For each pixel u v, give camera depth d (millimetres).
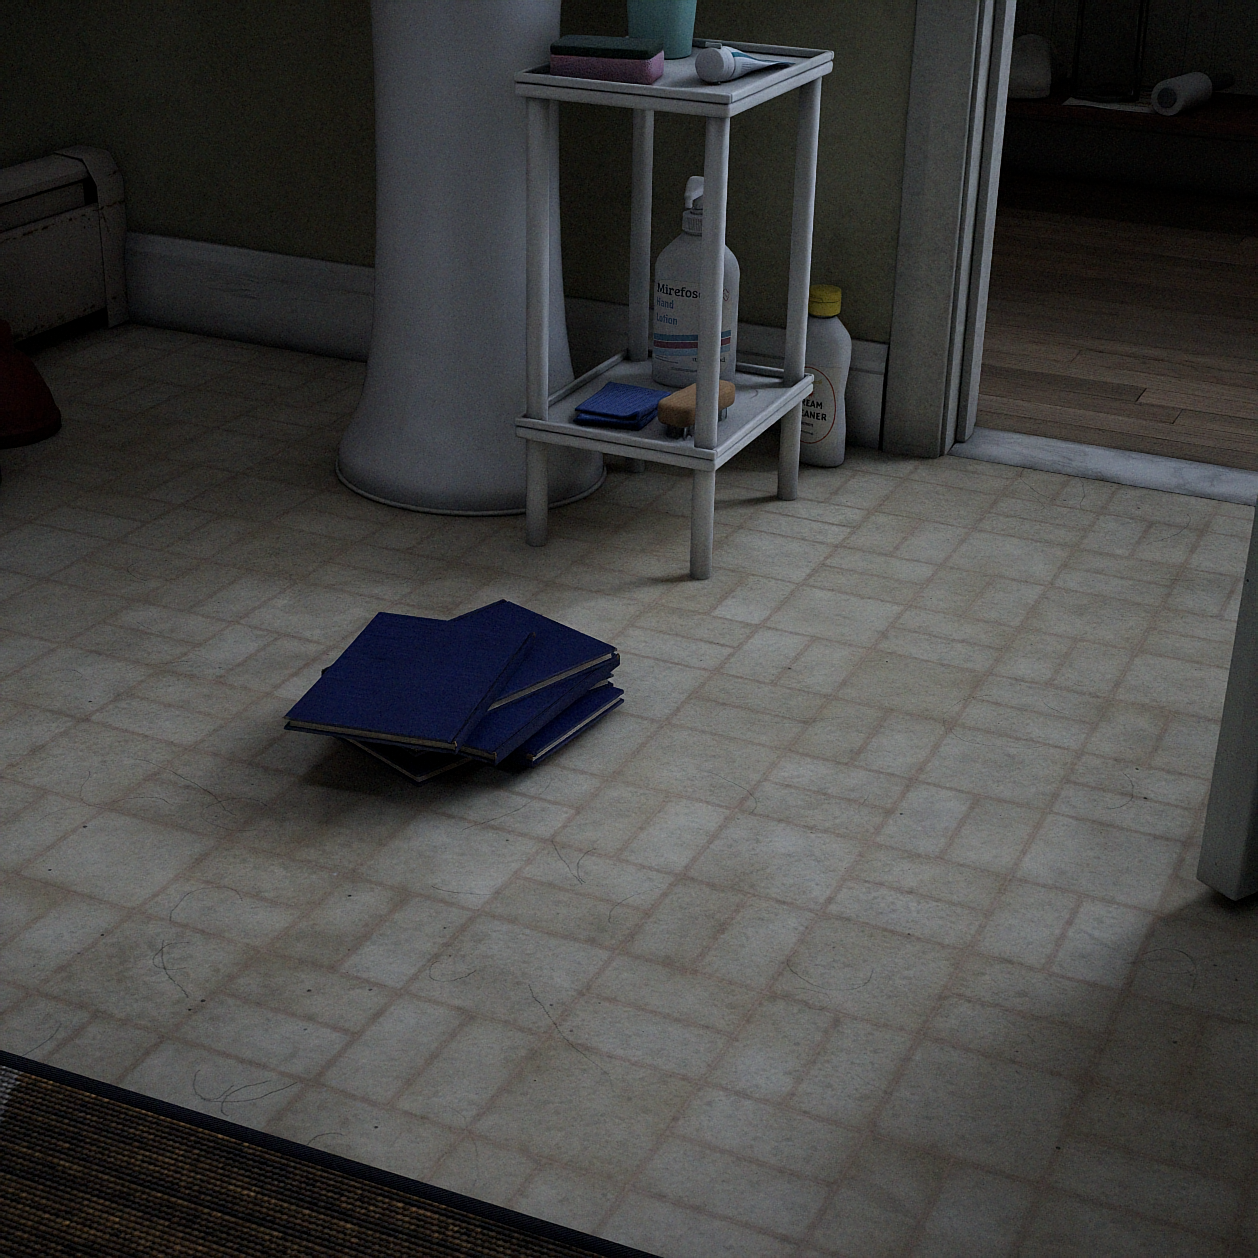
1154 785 1536
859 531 1983
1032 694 1670
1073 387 2403
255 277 2458
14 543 1917
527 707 1538
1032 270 2879
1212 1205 1112
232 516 1988
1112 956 1328
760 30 2091
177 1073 1199
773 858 1430
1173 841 1462
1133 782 1539
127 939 1324
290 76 2348
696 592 1844
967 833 1466
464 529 1969
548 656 1594
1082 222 3142
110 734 1578
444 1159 1134
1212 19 3244
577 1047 1229
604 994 1279
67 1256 1044
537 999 1273
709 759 1559
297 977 1289
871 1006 1273
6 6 2357
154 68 2424
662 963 1311
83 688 1648
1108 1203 1112
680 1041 1236
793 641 1754
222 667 1687
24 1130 1133
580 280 2287
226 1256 1046
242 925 1341
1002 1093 1197
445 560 1899
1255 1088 1205
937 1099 1190
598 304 2282
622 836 1454
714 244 1739
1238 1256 1076
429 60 1867
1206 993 1292
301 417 2255
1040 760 1568
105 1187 1092
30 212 2387
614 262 2261
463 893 1382
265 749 1561
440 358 1974
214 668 1685
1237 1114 1183
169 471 2096
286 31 2328
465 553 1915
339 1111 1170
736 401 1959
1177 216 3193
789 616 1800
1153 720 1632
